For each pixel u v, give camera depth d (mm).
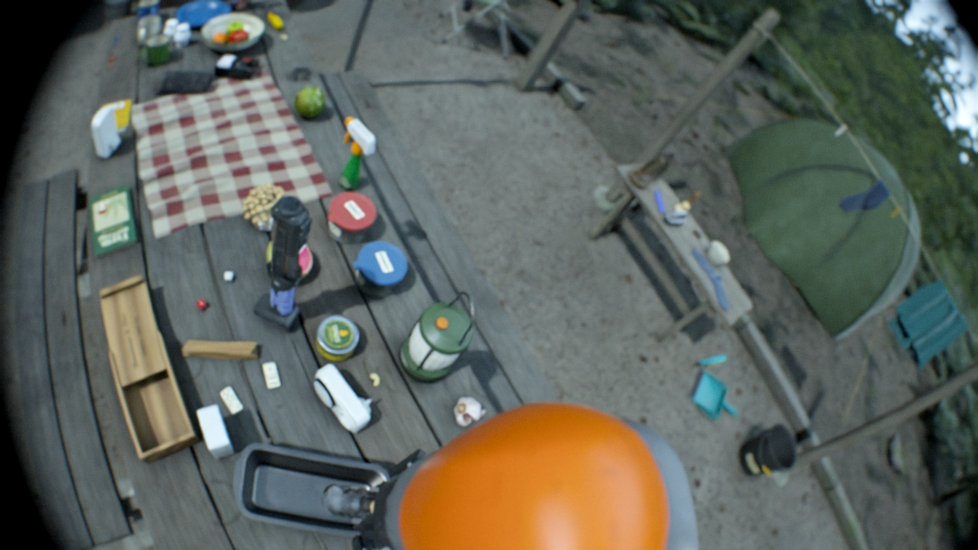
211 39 1130
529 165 2762
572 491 164
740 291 2305
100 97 846
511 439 187
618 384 2188
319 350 858
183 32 1035
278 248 662
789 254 3560
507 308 2123
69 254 888
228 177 940
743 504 2150
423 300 1044
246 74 1107
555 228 2562
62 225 902
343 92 1742
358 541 381
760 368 2797
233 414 722
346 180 1072
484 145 2675
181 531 564
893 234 3216
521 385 1417
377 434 840
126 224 749
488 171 2563
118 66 920
